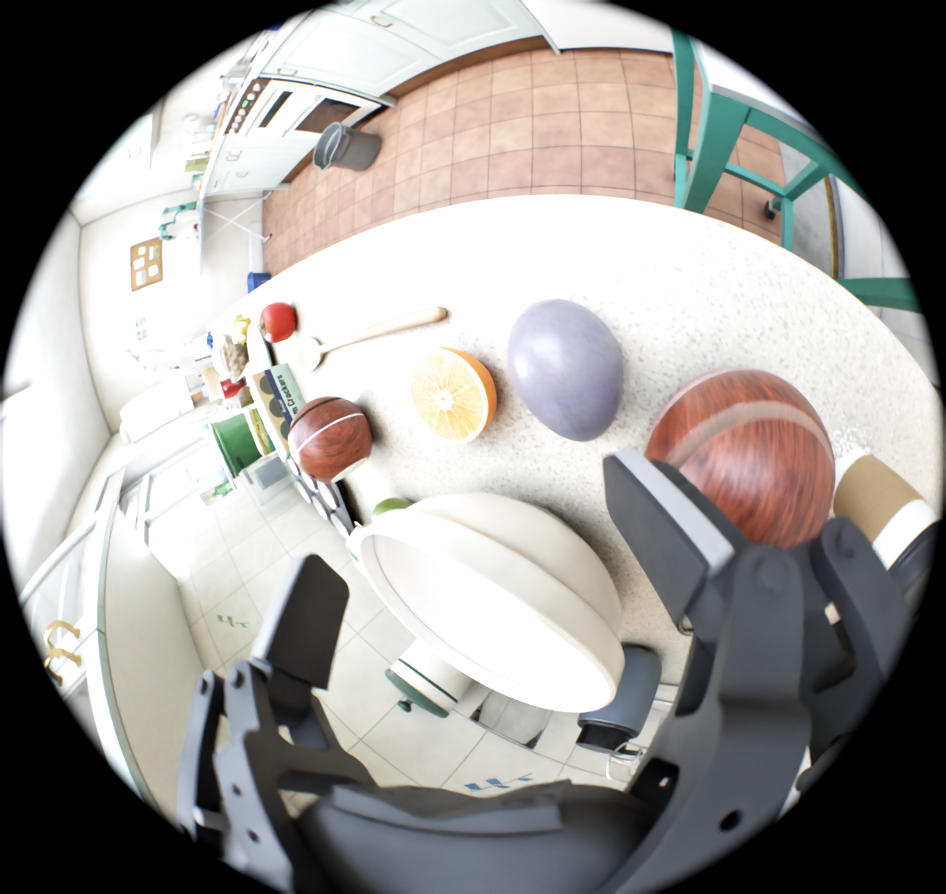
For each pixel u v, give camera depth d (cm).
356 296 22.8
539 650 22.5
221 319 72.4
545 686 18.6
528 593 9.9
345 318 25.2
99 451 76.9
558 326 10.0
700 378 8.1
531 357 10.8
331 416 24.8
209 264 148.7
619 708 16.0
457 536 12.1
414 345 21.7
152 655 13.0
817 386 5.8
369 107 52.2
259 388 35.6
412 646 32.9
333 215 121.4
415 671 28.0
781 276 5.0
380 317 22.3
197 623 32.5
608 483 6.0
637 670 18.9
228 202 120.9
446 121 58.4
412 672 27.9
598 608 11.2
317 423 24.1
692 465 6.9
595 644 9.3
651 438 9.8
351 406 27.4
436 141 67.8
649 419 13.9
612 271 11.1
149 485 89.3
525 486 22.0
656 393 13.0
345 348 27.6
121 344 91.7
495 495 17.3
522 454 20.7
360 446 27.1
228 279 178.9
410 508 17.4
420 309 19.5
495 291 15.6
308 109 37.4
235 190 87.7
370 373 26.9
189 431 121.7
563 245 11.8
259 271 206.0
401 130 68.1
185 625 29.9
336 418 25.1
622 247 10.1
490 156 64.9
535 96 36.7
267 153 63.2
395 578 24.7
